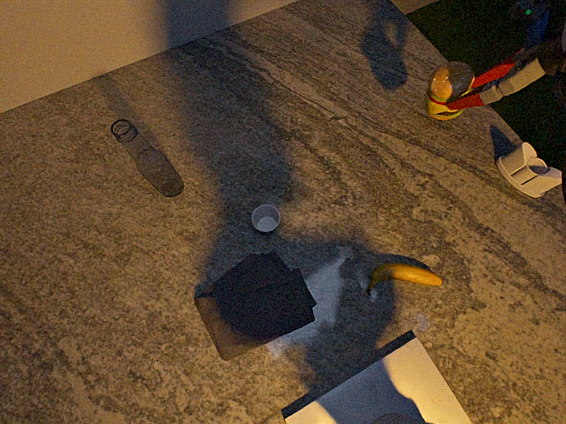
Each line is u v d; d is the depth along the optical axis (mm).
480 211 688
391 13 905
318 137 757
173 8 771
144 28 778
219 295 612
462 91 528
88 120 777
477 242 663
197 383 571
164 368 580
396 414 535
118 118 779
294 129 765
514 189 706
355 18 898
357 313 613
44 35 687
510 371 576
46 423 550
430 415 537
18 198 703
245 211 690
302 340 596
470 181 714
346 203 696
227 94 804
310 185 711
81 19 695
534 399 560
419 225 677
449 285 631
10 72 717
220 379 573
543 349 589
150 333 602
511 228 673
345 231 673
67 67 769
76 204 697
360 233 671
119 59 815
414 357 569
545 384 568
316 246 661
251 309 600
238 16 875
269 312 597
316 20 896
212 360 584
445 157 736
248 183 714
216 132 763
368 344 593
